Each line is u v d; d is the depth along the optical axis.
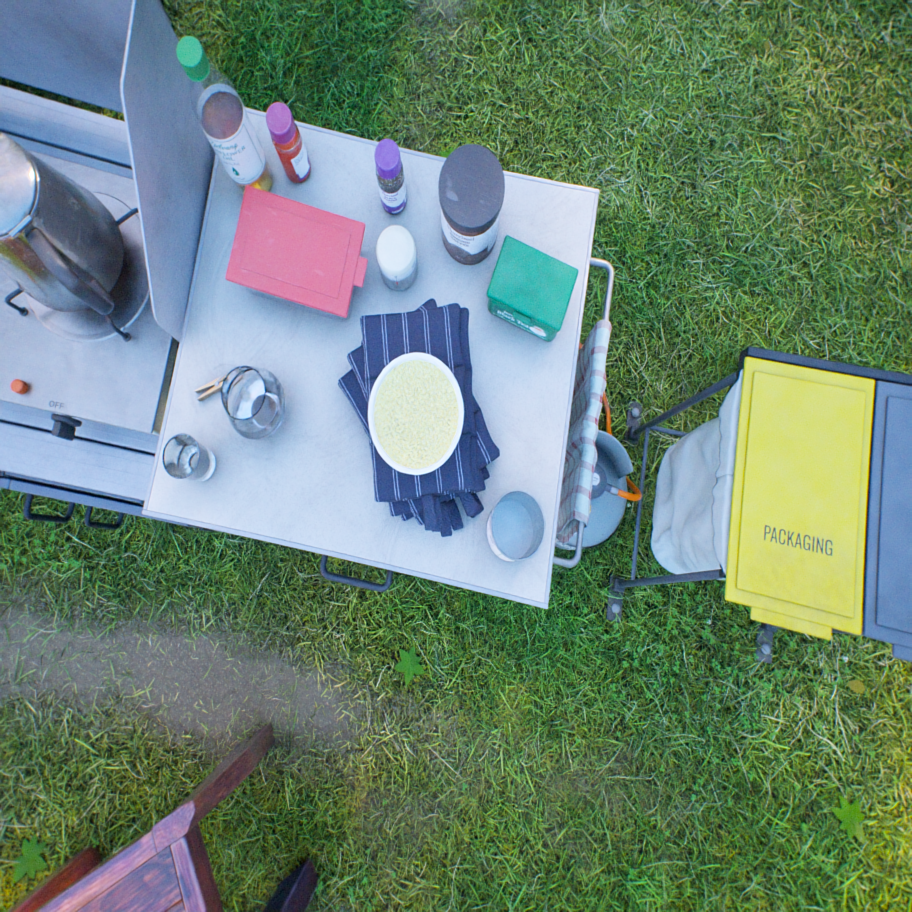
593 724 1.598
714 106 1.829
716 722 1.580
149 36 0.779
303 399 0.899
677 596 1.635
